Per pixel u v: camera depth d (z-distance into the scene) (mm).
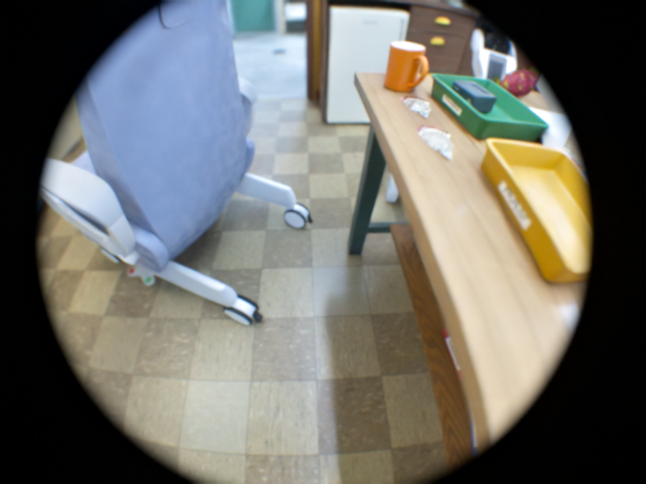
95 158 494
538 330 200
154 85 453
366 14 1293
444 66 1542
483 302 221
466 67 1536
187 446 666
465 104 411
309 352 870
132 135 466
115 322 918
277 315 957
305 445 686
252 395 777
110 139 435
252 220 1275
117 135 441
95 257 1120
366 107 530
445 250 260
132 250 673
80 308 945
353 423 725
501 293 227
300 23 4443
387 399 768
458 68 1546
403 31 1364
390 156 392
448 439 533
